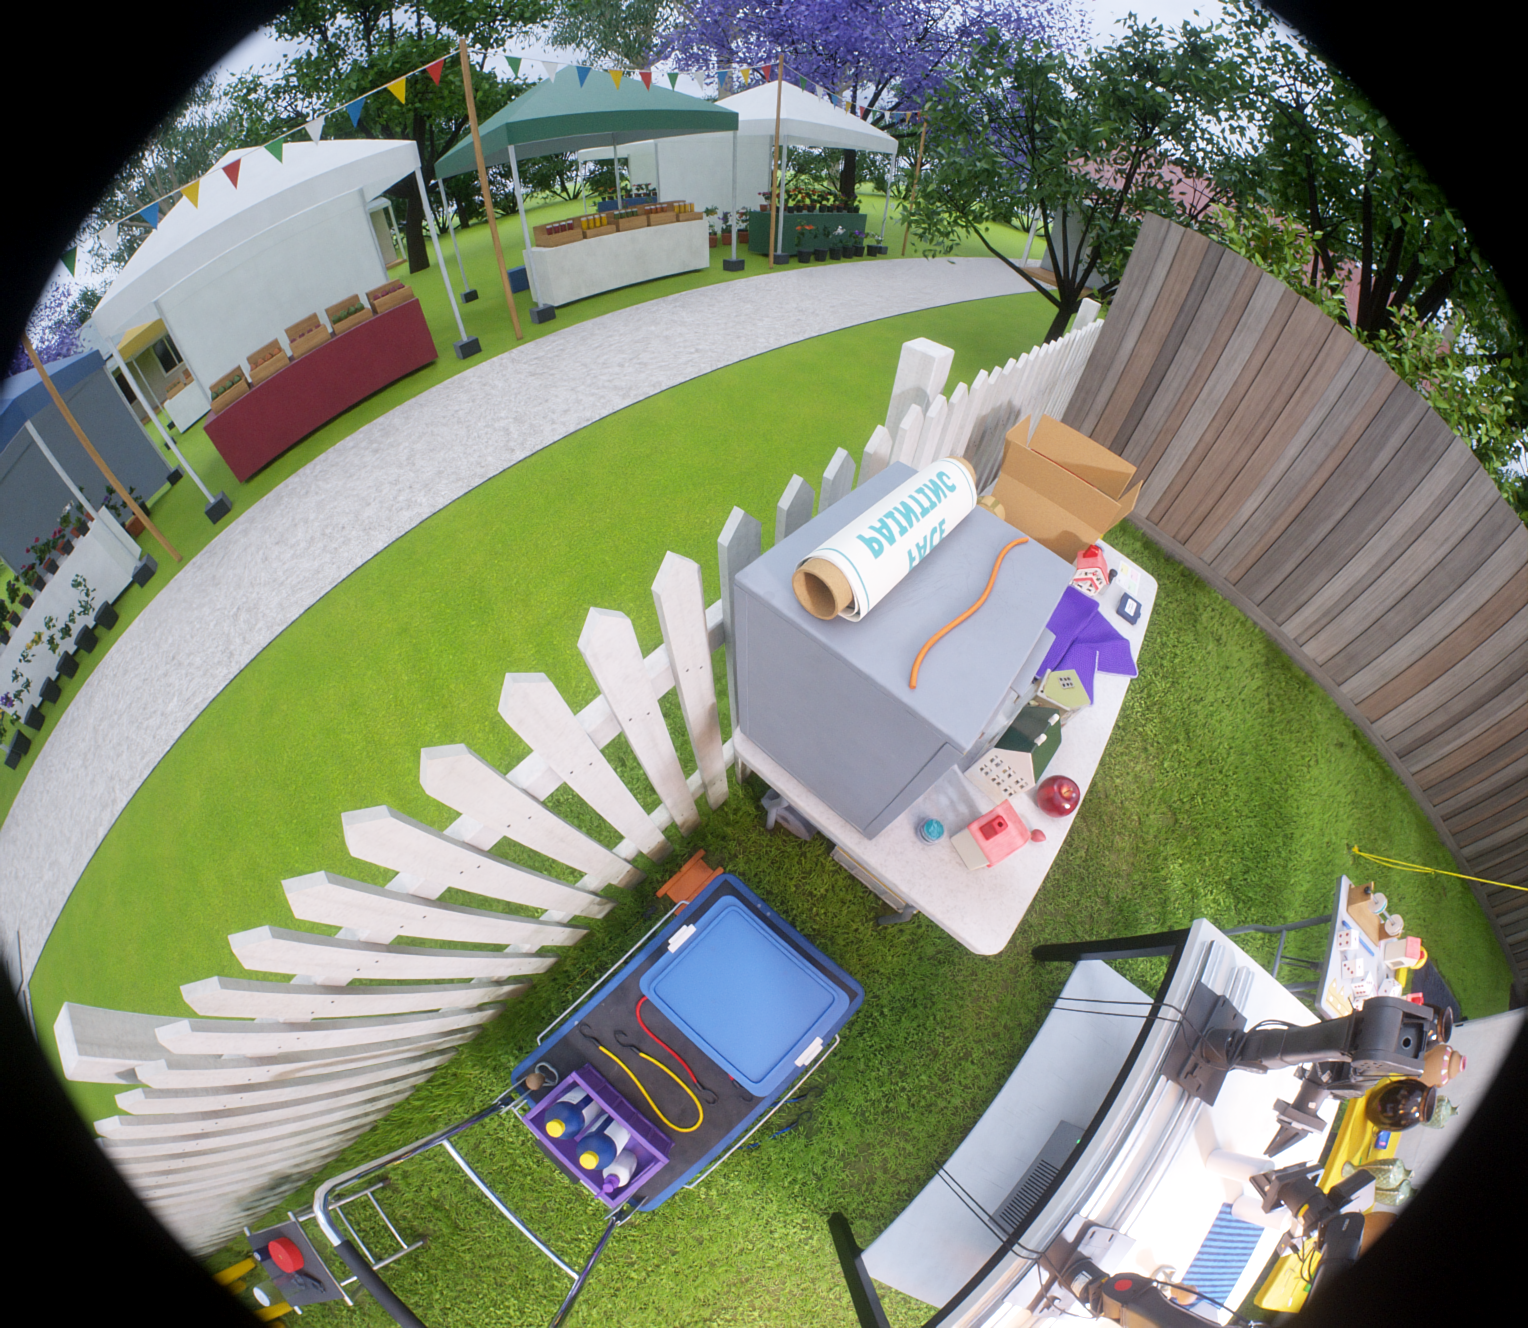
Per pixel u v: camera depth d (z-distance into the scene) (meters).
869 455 0.768
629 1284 0.620
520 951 0.942
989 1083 1.003
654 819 1.149
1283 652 1.943
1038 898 1.321
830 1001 0.865
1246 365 1.342
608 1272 0.639
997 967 1.211
